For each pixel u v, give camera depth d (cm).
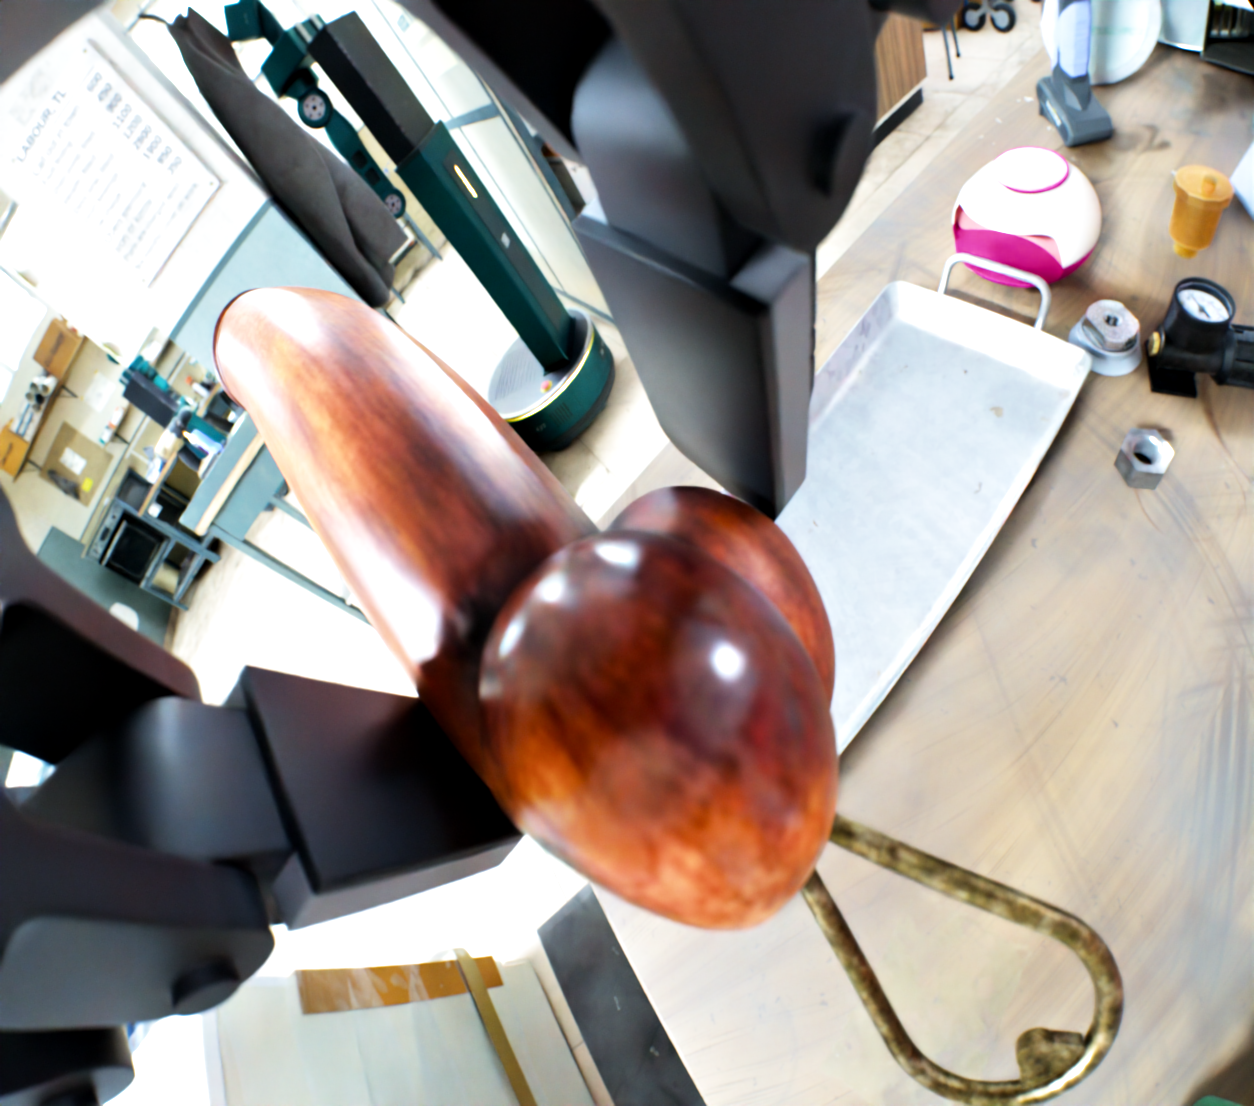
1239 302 21.7
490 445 6.5
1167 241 26.4
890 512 31.1
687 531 5.5
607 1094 90.3
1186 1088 11.0
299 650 243.6
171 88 70.5
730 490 6.8
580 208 168.6
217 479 136.2
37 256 63.4
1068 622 22.9
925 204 41.2
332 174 97.1
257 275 91.0
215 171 75.8
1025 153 27.9
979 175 30.9
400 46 143.2
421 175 120.4
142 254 74.5
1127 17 28.4
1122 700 19.8
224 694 281.1
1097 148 32.8
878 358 36.6
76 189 60.8
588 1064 95.3
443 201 127.0
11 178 51.9
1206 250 24.2
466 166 134.9
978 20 181.3
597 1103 90.1
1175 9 27.3
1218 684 17.0
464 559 5.5
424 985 82.0
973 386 31.3
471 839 5.1
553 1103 81.5
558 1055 93.2
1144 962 14.6
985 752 22.9
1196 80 28.6
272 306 8.7
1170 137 28.7
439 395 6.8
